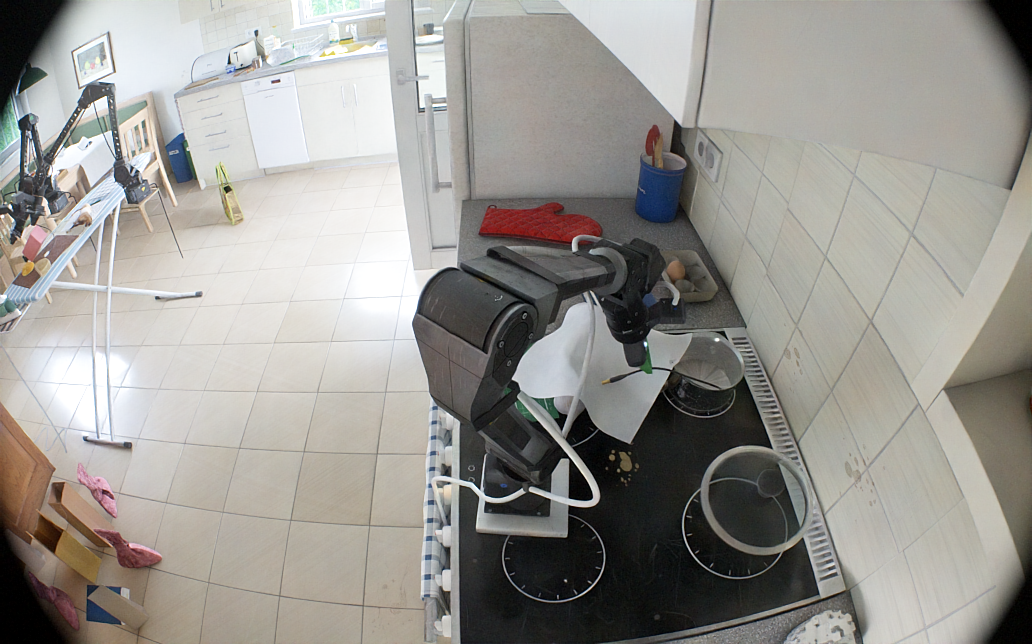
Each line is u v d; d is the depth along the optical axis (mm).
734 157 1021
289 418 1929
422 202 2359
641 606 611
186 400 1956
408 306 2442
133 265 2757
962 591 345
